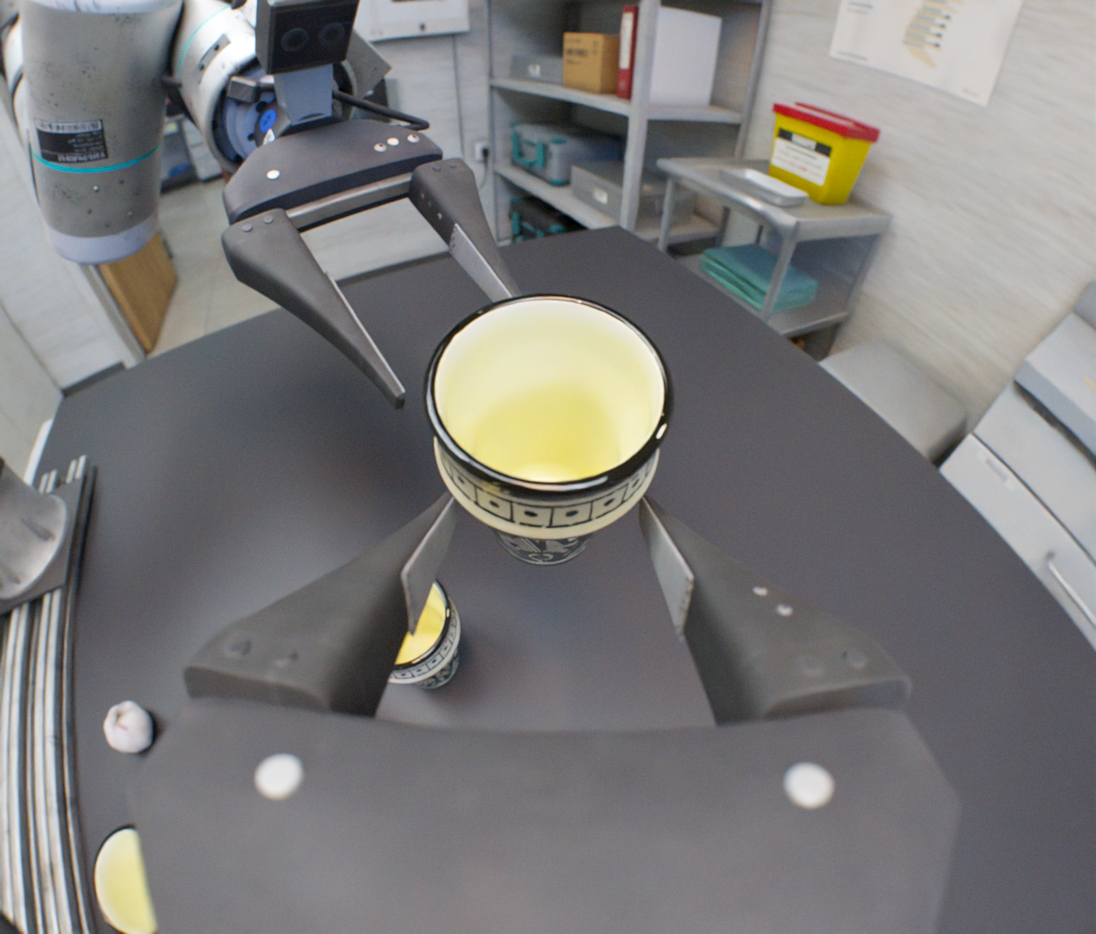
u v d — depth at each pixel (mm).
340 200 194
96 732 300
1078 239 546
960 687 351
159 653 367
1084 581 423
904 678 64
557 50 1748
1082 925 160
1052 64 426
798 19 862
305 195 182
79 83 138
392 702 364
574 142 1611
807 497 516
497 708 366
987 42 511
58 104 140
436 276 842
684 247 1734
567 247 932
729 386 644
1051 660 351
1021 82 500
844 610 420
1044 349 469
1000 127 592
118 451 544
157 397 622
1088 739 280
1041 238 622
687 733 55
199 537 460
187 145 4265
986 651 372
